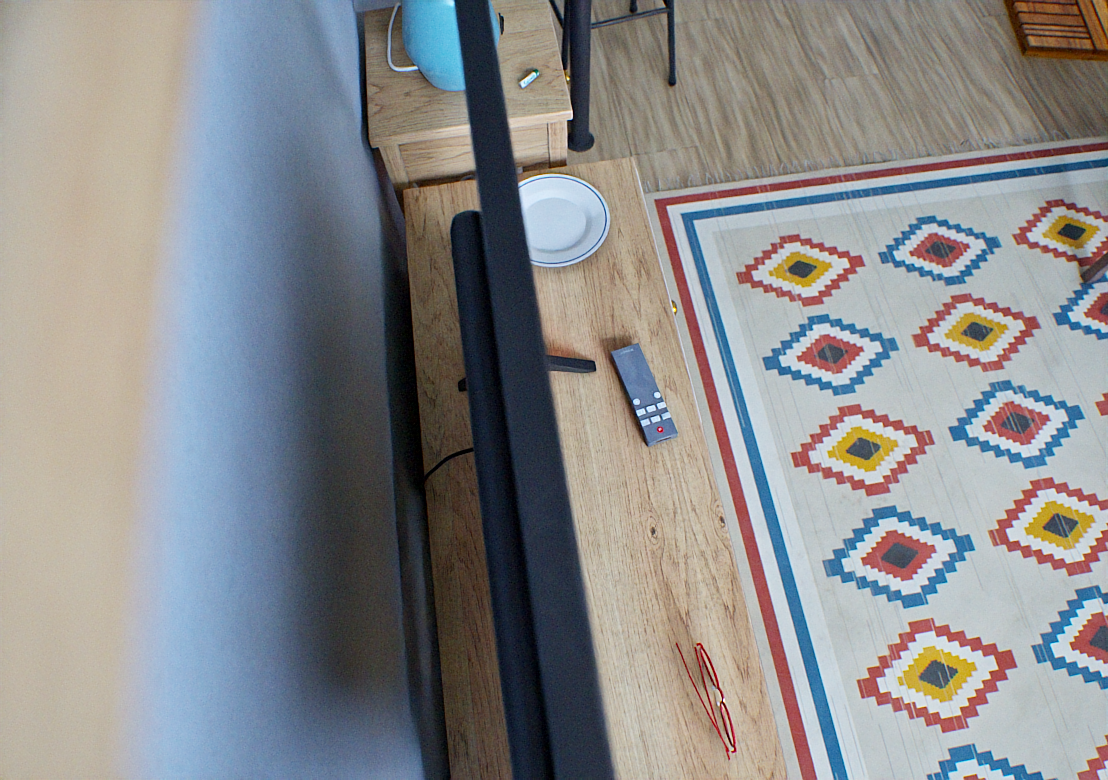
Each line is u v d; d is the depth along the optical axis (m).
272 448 0.568
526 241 0.413
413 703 0.914
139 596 0.061
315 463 0.672
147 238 0.071
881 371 1.584
